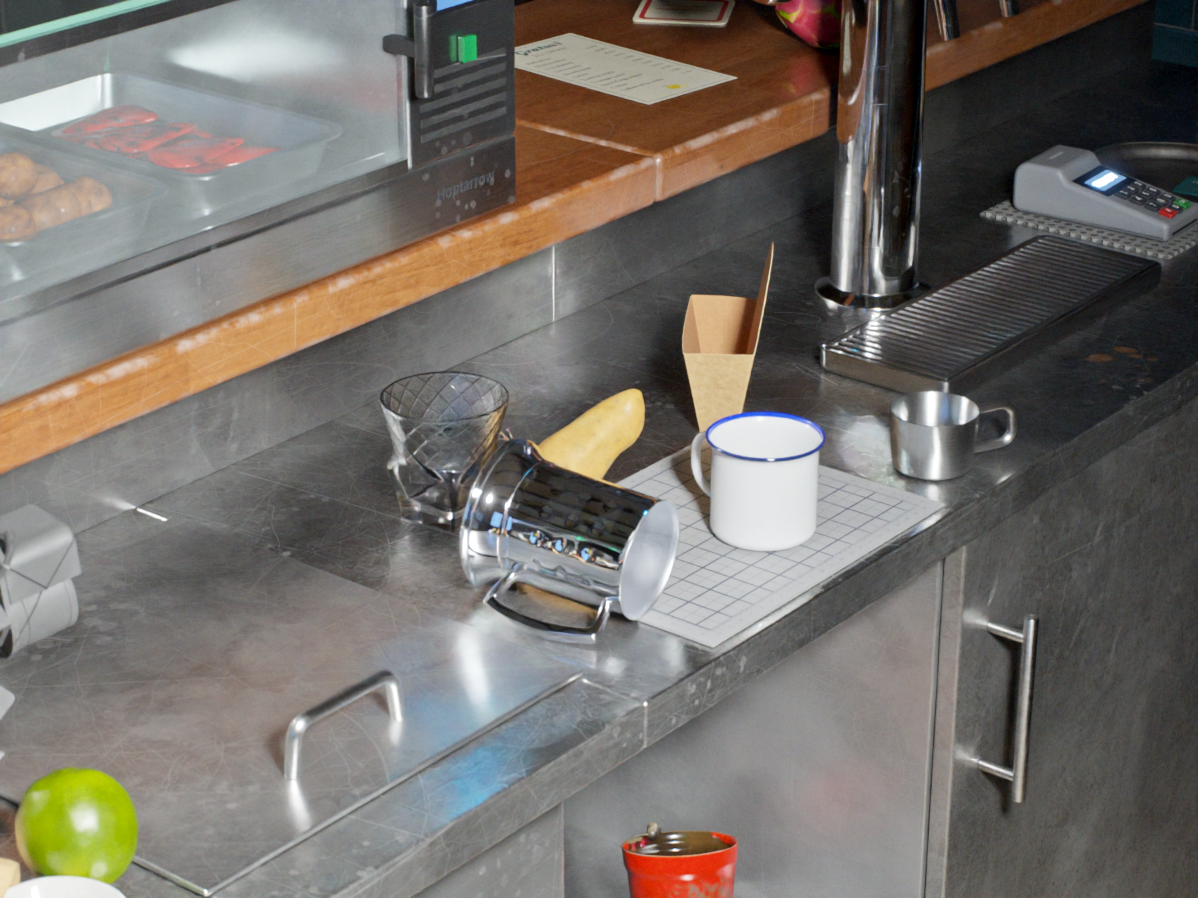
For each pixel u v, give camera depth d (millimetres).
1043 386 2401
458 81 2181
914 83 2496
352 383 2340
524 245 2284
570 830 2595
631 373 2427
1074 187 2763
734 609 2011
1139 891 2677
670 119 2495
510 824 1801
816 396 2380
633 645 1967
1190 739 2680
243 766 1802
